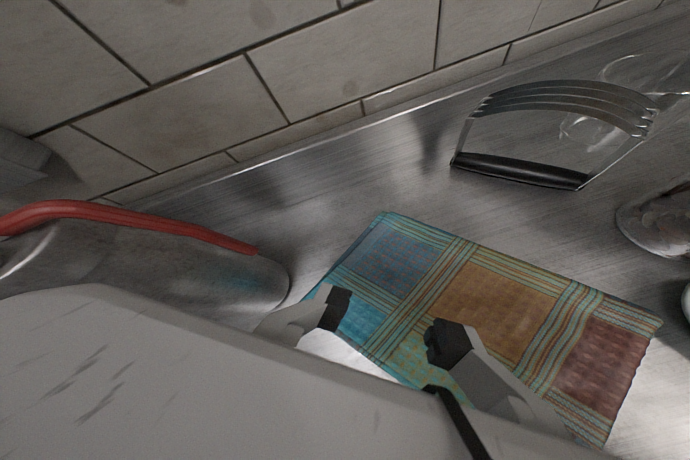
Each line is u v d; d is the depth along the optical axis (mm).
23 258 89
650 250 200
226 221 328
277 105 218
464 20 192
